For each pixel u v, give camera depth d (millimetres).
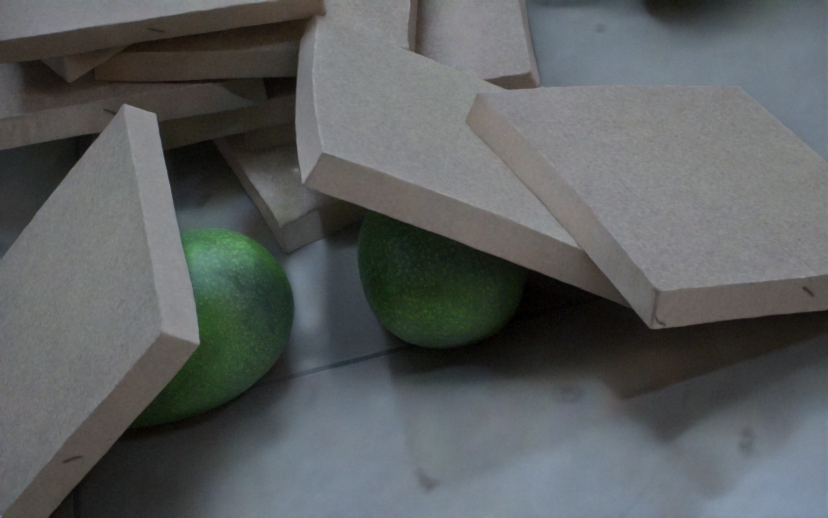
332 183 574
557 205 606
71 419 591
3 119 693
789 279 584
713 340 638
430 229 587
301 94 631
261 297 634
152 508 634
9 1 685
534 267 596
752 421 606
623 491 595
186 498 634
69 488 601
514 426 628
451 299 620
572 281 600
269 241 733
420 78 677
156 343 566
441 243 620
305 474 631
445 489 612
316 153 575
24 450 611
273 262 648
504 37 757
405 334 635
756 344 632
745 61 757
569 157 619
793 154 672
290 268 717
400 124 622
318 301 699
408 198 581
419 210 583
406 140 611
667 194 614
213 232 646
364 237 641
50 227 673
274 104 736
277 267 648
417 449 629
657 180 622
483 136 644
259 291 634
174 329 567
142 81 716
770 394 613
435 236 621
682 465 598
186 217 757
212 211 756
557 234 596
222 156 784
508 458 617
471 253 621
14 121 696
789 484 582
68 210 666
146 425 653
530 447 619
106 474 652
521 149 625
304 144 592
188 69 709
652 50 776
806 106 726
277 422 654
